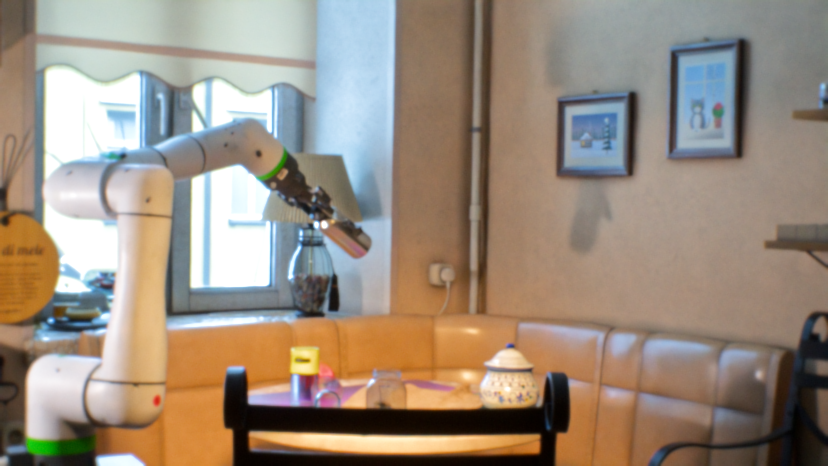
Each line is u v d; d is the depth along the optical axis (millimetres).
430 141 3816
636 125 3403
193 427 3165
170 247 3719
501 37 3870
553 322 3541
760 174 3063
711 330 3191
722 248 3161
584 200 3570
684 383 3115
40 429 2368
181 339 3169
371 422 1782
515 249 3819
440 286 3861
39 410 2368
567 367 3459
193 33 3642
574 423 3413
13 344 3032
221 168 2782
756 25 3071
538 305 3733
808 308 2950
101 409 2305
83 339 3043
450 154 3867
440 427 1790
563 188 3642
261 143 2722
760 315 3064
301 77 3878
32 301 3013
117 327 2303
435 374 3619
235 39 3729
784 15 3003
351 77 3842
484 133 3940
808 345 2784
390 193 3730
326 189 3599
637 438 3226
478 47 3865
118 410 2289
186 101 3700
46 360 2409
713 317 3185
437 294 3855
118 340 2296
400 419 1782
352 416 1781
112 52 3488
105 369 2308
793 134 2983
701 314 3218
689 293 3250
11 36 3002
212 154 2745
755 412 2938
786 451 2780
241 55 3738
